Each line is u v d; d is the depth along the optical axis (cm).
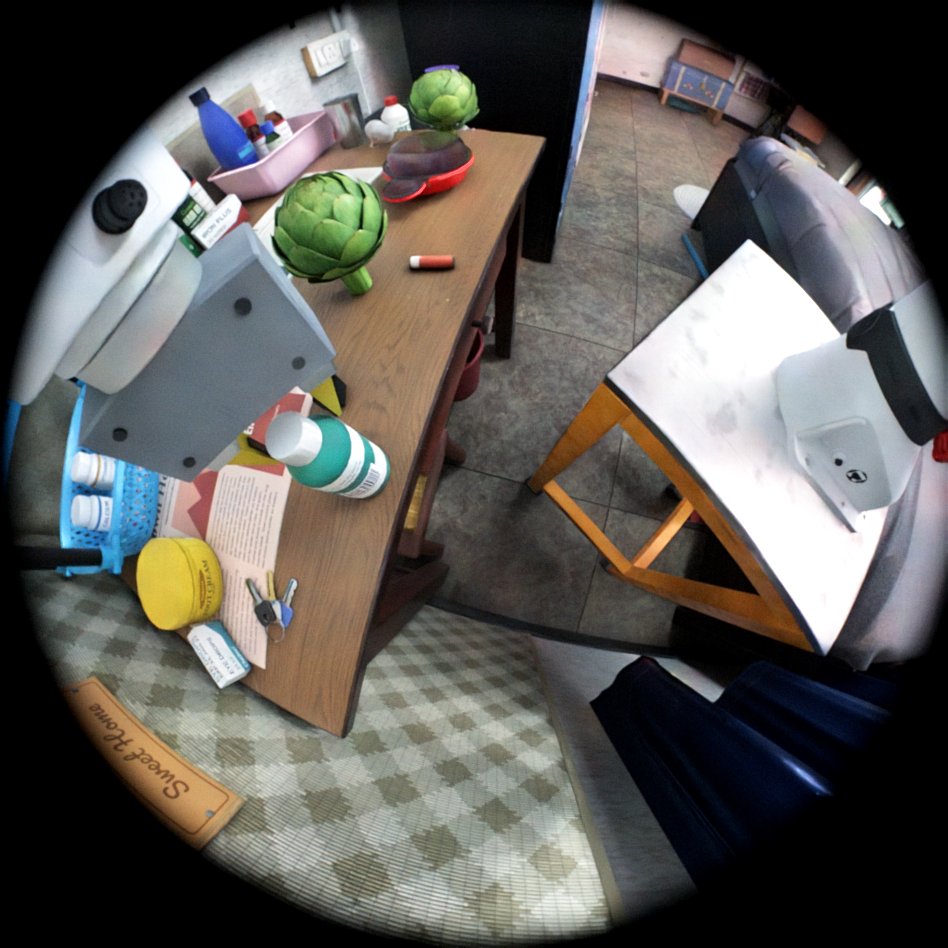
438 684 42.2
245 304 7.5
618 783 24.4
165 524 25.1
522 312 112.9
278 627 23.0
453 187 33.8
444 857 12.8
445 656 53.3
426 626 66.3
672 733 21.7
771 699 26.8
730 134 168.9
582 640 81.5
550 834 16.4
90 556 14.8
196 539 23.9
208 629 20.8
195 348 7.4
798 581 19.7
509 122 61.1
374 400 27.1
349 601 23.5
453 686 42.7
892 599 23.5
